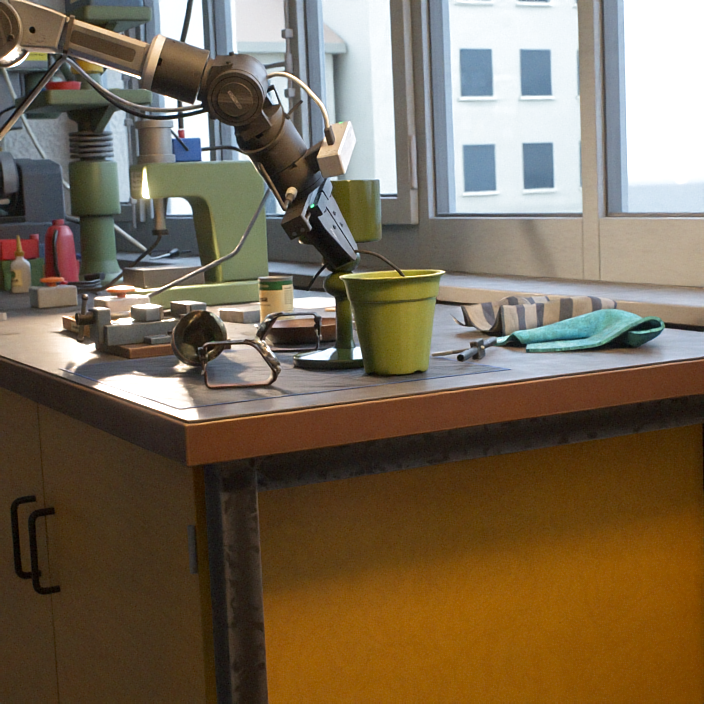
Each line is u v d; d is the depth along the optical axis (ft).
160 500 4.940
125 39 4.603
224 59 4.682
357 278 4.969
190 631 4.795
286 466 4.555
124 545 5.358
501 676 5.306
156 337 6.054
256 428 4.401
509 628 5.305
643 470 5.555
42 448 6.290
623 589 5.558
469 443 4.890
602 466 5.453
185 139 8.779
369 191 5.314
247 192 8.690
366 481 4.950
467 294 7.885
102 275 9.921
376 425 4.609
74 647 6.132
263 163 4.754
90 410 5.138
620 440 5.486
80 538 5.884
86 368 5.671
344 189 5.263
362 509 4.952
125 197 16.209
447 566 5.146
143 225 14.429
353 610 4.970
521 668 5.349
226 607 4.477
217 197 8.597
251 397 4.694
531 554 5.325
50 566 6.362
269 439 4.426
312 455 4.597
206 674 4.716
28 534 6.666
